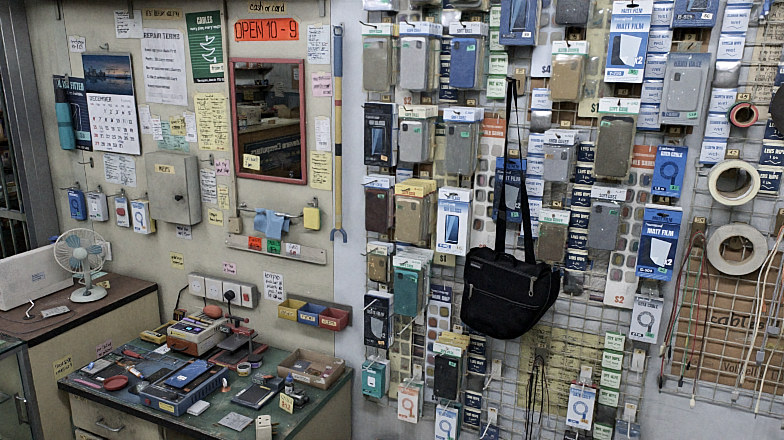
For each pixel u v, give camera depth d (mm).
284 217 1991
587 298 1632
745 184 1366
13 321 2002
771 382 1482
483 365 1820
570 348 1706
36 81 2386
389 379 1967
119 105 2203
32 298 2158
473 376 1844
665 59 1392
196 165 2129
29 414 1889
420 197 1624
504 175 1558
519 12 1426
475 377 1841
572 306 1672
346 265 1970
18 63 2307
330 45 1782
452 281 1813
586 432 1739
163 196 2156
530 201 1619
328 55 1791
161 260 2348
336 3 1738
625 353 1643
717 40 1358
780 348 1469
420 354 1934
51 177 2504
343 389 2006
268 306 2168
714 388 1565
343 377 1984
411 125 1583
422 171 1737
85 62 2221
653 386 1633
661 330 1584
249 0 1861
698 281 1498
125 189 2329
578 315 1672
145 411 1775
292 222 2019
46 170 2476
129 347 2152
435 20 1624
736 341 1509
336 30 1761
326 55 1794
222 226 2161
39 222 2478
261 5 1847
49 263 2203
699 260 1496
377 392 1920
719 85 1360
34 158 2420
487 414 1887
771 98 1325
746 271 1411
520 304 1521
